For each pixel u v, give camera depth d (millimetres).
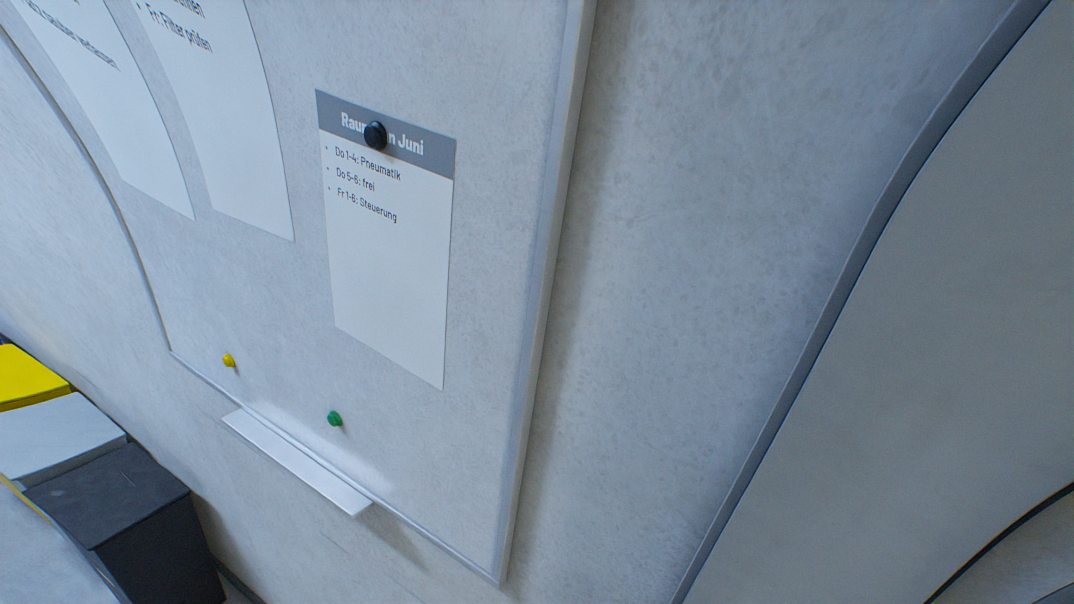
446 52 484
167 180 878
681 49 393
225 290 952
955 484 349
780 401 407
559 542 784
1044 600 368
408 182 588
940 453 345
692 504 607
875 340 335
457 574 1016
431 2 470
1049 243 276
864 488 388
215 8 627
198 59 685
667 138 430
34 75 931
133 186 956
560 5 412
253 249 834
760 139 392
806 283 426
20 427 1756
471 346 662
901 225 298
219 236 873
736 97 388
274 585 1795
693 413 547
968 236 286
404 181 590
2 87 1054
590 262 529
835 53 351
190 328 1124
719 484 572
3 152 1218
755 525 460
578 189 498
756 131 391
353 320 774
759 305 457
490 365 659
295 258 781
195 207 872
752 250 437
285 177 703
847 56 349
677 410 556
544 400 658
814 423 386
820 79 359
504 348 632
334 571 1392
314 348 875
